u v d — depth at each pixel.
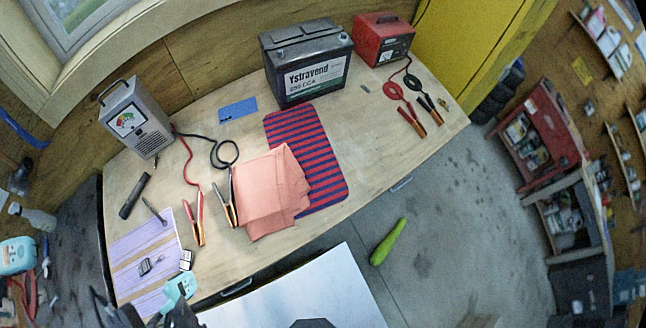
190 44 0.489
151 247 0.448
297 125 0.617
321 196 0.536
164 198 0.511
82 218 0.444
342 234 1.353
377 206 1.437
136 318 0.155
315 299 0.511
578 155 0.710
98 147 0.482
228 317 0.473
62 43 0.232
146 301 0.385
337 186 0.548
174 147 0.577
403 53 0.718
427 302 1.163
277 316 0.487
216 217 0.503
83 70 0.278
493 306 1.097
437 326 1.085
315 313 0.495
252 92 0.670
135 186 0.487
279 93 0.565
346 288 0.525
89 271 0.378
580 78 0.660
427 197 1.475
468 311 1.108
